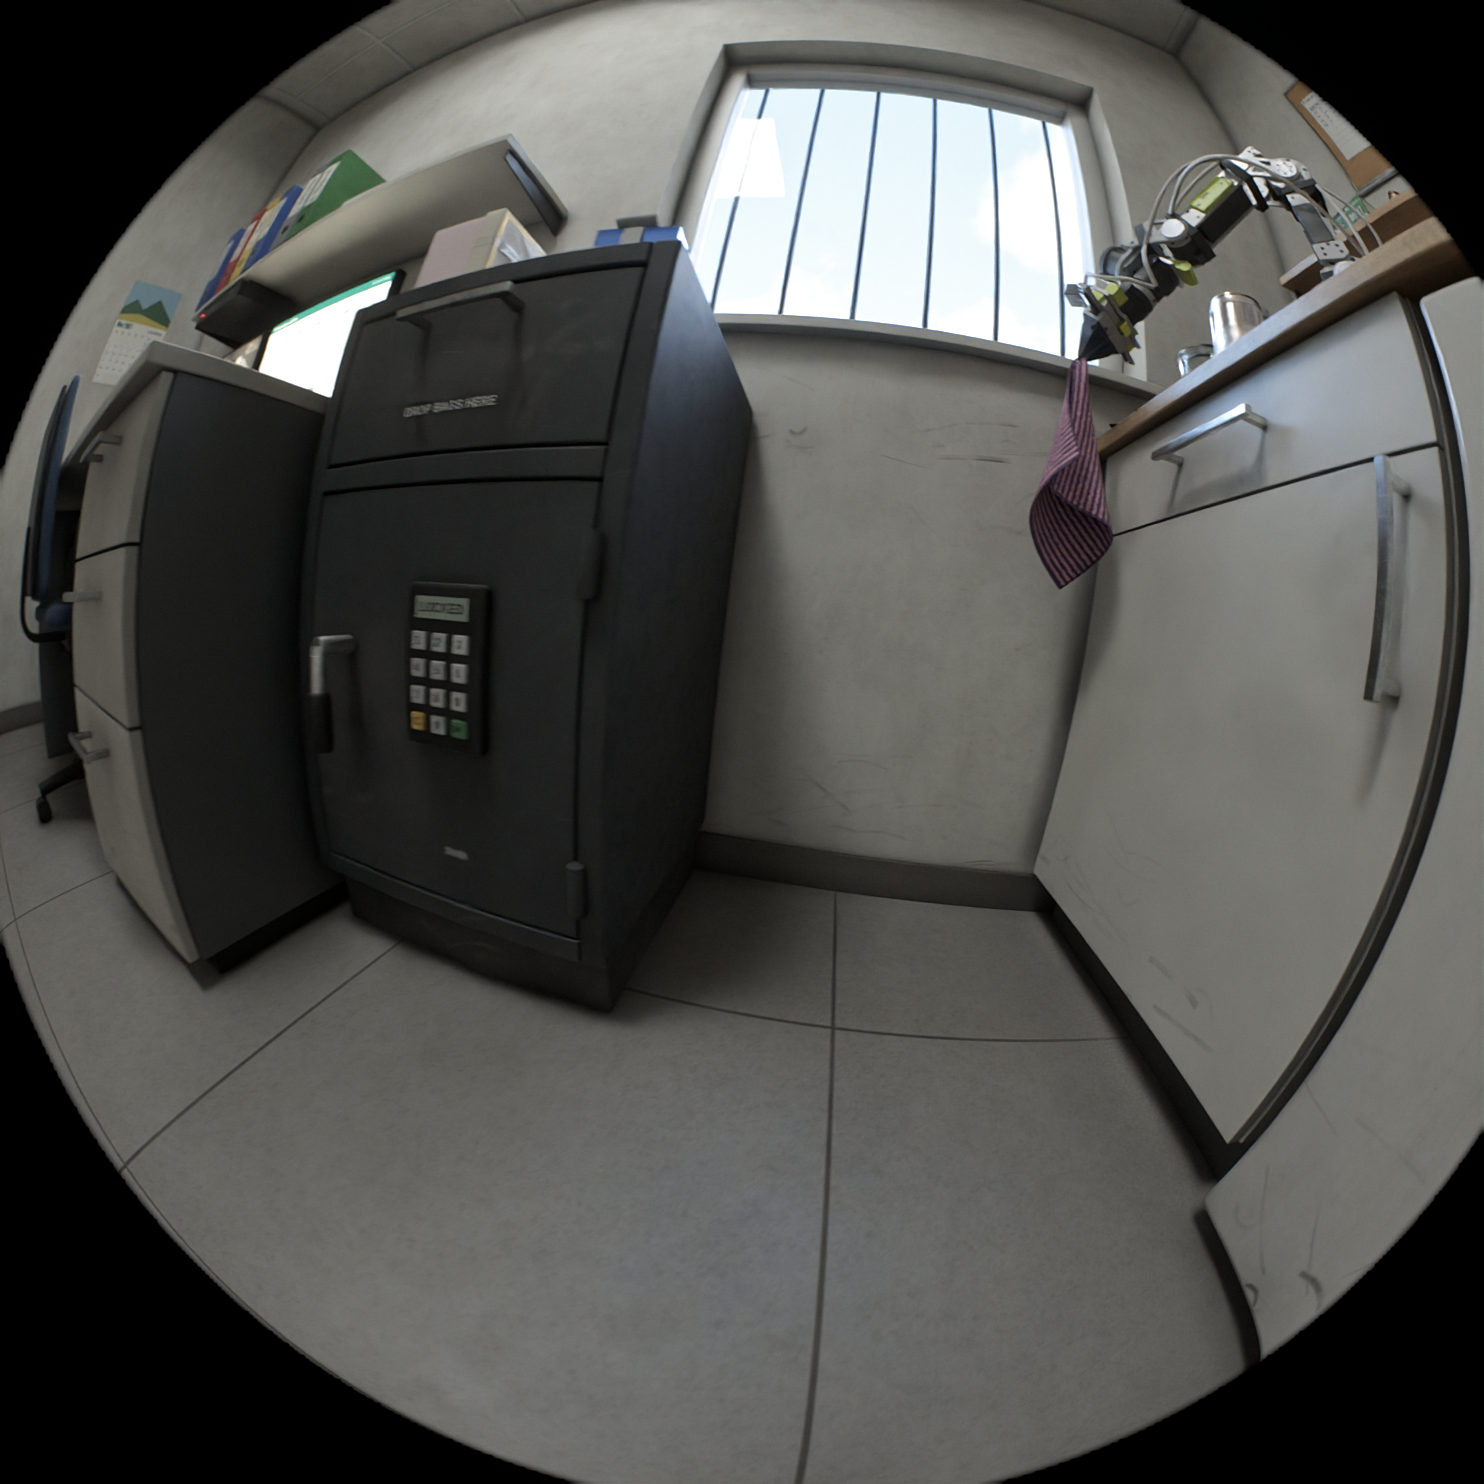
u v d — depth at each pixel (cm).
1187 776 46.6
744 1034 52.3
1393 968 16.0
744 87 71.5
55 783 32.0
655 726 55.7
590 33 57.4
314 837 51.7
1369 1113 12.0
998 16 45.9
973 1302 20.6
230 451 31.0
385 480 41.1
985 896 87.0
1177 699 50.3
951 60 57.7
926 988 63.7
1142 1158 32.4
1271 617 35.6
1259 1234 13.9
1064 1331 15.6
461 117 66.5
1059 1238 25.4
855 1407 11.7
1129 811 57.1
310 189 48.3
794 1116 41.2
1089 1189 30.2
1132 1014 52.8
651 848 59.7
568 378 38.1
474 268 39.2
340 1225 16.3
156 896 28.3
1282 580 34.0
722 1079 45.0
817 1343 17.8
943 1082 46.5
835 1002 59.7
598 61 61.4
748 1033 52.5
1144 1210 26.0
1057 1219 27.6
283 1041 31.1
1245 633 39.3
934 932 78.4
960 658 81.7
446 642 41.6
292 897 47.1
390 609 43.4
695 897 81.6
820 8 52.4
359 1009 40.3
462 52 56.8
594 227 73.6
